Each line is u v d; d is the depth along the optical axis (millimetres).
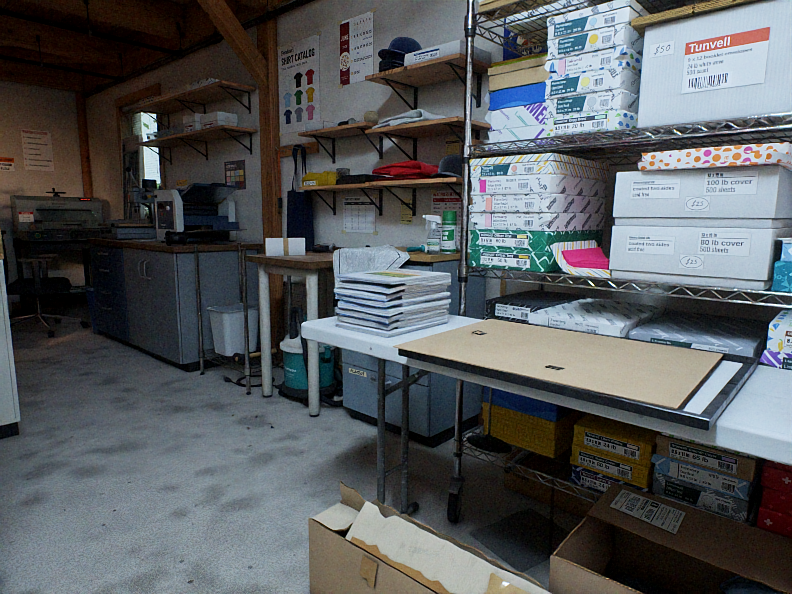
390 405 2504
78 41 4759
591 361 1120
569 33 1406
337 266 2610
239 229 3705
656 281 1334
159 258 3530
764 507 1244
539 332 1398
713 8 1182
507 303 1763
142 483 2088
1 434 2484
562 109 1449
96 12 3779
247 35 3374
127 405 2937
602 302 1798
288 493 2022
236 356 3216
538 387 998
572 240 1648
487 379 1145
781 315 1284
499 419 1833
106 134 5690
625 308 1684
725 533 1198
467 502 1970
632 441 1418
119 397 3064
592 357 1152
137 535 1750
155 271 3596
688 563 1326
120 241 3952
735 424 839
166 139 4188
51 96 5782
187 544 1704
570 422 1778
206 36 4052
